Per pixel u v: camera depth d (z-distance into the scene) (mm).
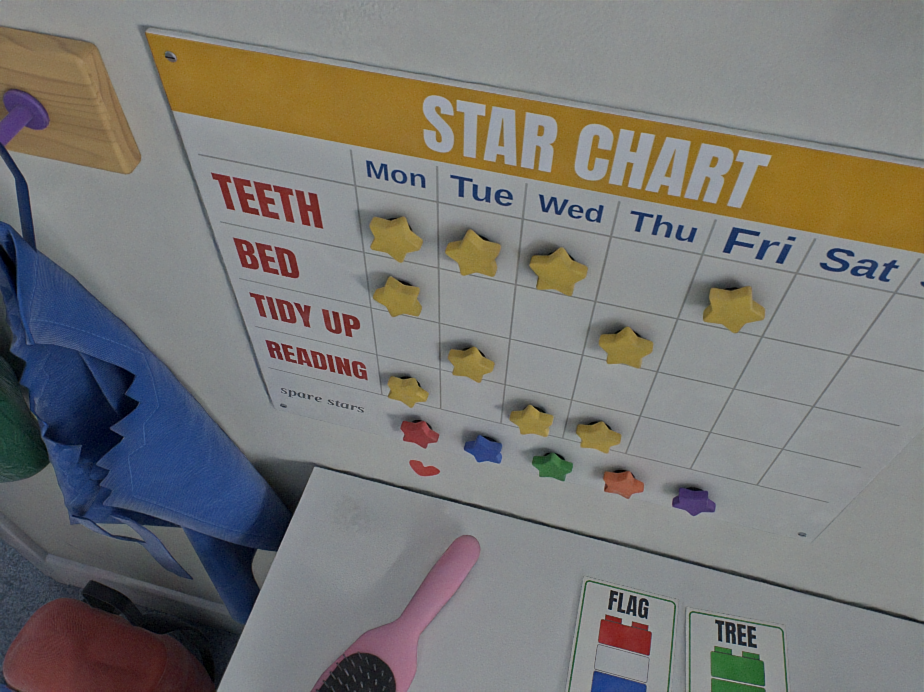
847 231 366
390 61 368
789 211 366
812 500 556
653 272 421
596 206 395
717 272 408
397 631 635
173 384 582
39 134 451
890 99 317
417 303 487
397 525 711
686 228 391
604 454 584
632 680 630
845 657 645
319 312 538
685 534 664
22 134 455
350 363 580
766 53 316
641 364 471
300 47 376
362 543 701
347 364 582
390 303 487
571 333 481
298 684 628
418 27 350
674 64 330
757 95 331
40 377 566
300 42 373
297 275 511
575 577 684
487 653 644
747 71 324
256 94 398
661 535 677
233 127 421
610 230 406
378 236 440
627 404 525
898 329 406
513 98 358
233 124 419
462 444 631
